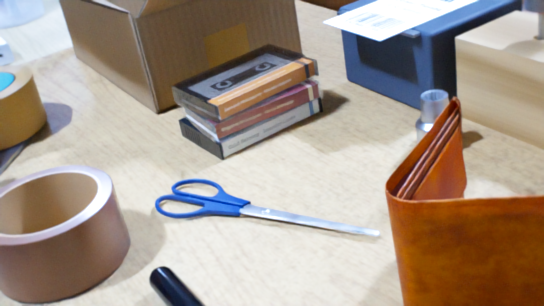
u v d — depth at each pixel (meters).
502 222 0.342
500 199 0.336
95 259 0.462
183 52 0.682
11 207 0.504
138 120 0.689
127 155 0.628
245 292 0.439
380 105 0.632
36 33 1.075
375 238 0.465
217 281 0.453
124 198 0.563
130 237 0.514
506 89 0.533
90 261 0.460
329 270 0.445
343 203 0.507
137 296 0.453
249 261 0.466
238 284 0.447
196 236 0.501
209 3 0.679
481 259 0.356
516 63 0.514
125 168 0.607
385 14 0.613
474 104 0.569
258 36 0.721
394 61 0.611
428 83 0.584
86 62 0.845
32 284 0.453
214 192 0.549
